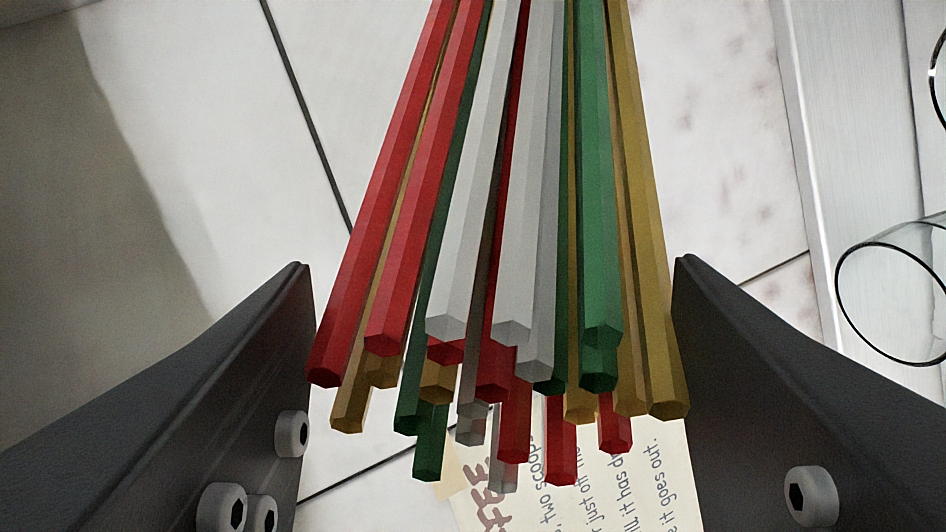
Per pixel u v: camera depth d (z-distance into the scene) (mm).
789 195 420
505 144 143
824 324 444
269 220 315
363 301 108
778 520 71
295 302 97
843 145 407
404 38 320
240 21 295
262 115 305
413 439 362
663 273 112
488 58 128
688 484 435
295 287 97
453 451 370
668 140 382
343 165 322
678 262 101
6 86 270
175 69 290
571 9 196
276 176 312
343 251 330
